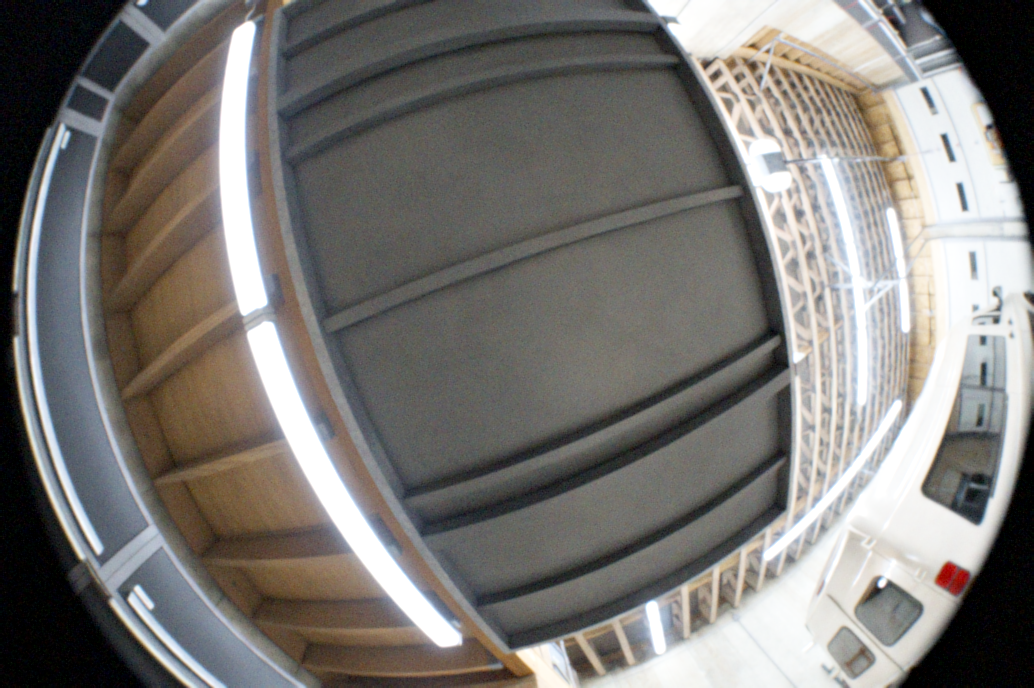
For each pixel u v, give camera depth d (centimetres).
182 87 51.4
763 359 78.2
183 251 72.9
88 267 40.5
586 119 66.8
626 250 70.5
